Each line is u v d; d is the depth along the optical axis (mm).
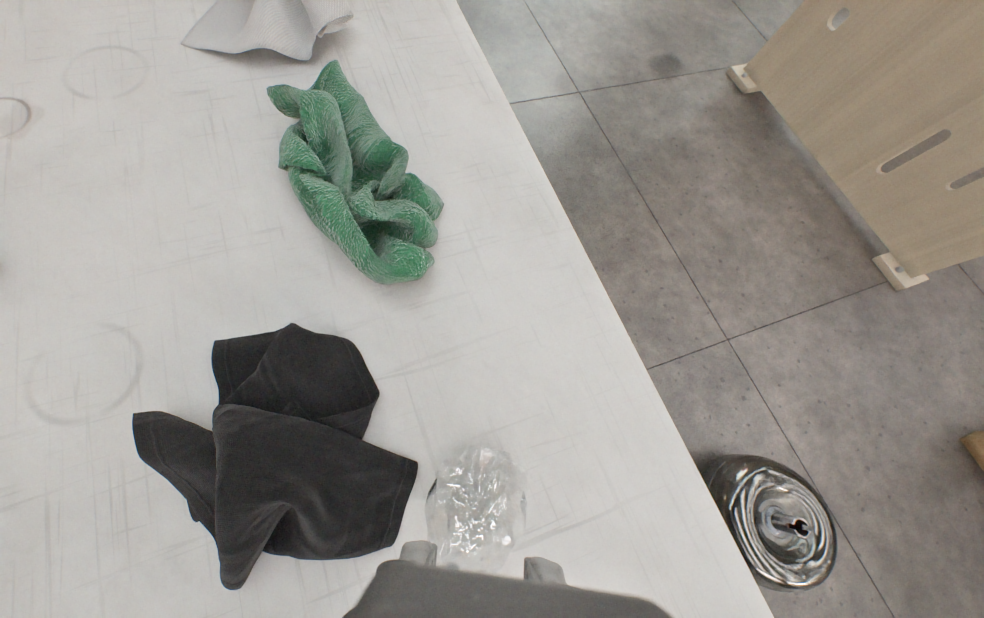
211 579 204
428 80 355
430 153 324
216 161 297
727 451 1061
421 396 251
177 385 236
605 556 229
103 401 228
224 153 301
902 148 1255
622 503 241
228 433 187
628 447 254
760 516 884
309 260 276
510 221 309
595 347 278
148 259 263
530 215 313
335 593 208
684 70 1639
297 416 226
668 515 242
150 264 262
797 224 1395
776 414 1118
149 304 252
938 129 1170
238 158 301
